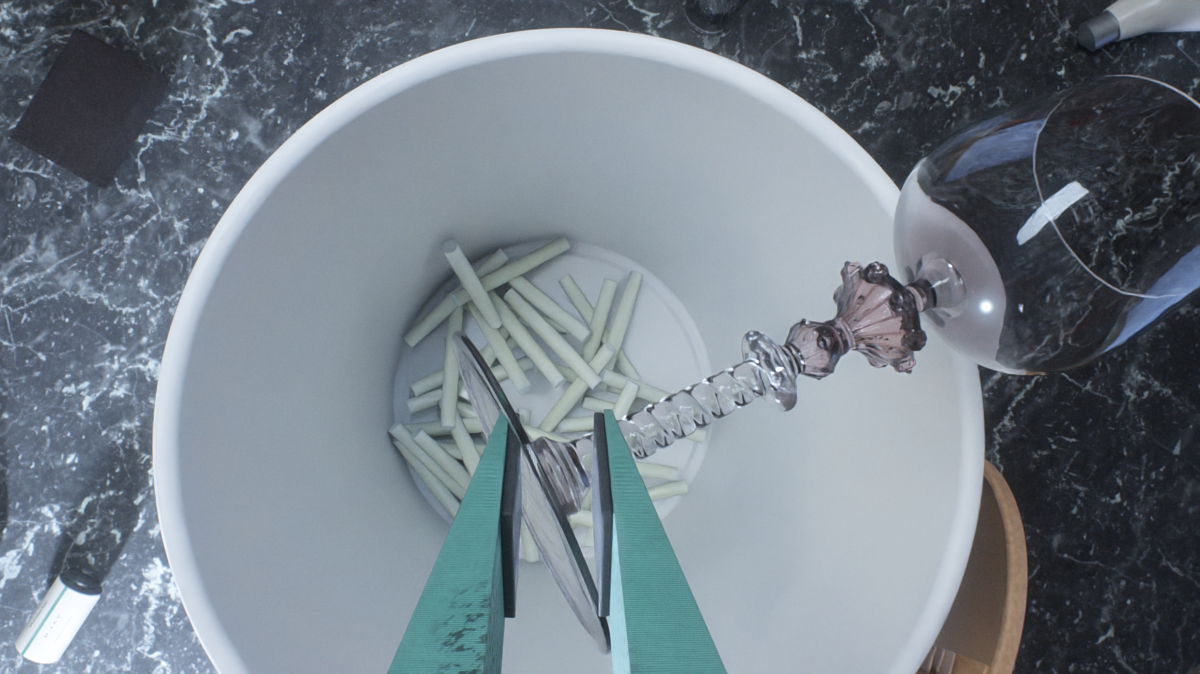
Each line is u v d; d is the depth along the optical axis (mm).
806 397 467
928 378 331
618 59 310
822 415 445
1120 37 677
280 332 376
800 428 476
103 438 639
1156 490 697
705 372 670
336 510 453
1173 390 700
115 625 636
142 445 641
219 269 293
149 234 646
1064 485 691
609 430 158
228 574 310
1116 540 693
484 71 310
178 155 649
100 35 647
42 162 641
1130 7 664
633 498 139
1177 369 701
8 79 641
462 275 554
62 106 619
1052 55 701
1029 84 699
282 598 343
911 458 347
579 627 508
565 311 624
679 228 515
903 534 341
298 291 378
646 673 105
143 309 644
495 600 126
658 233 552
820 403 447
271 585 340
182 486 292
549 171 462
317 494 433
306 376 429
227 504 326
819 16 688
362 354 534
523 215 563
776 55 684
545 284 659
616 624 131
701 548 549
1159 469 697
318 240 365
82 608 609
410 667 105
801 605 392
